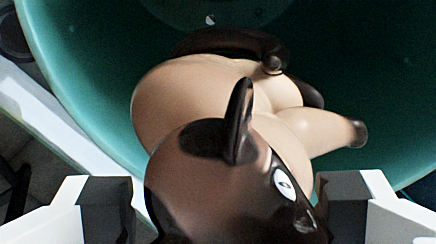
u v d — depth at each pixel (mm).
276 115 173
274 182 114
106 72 391
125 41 464
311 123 175
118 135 322
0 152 1491
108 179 132
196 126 118
